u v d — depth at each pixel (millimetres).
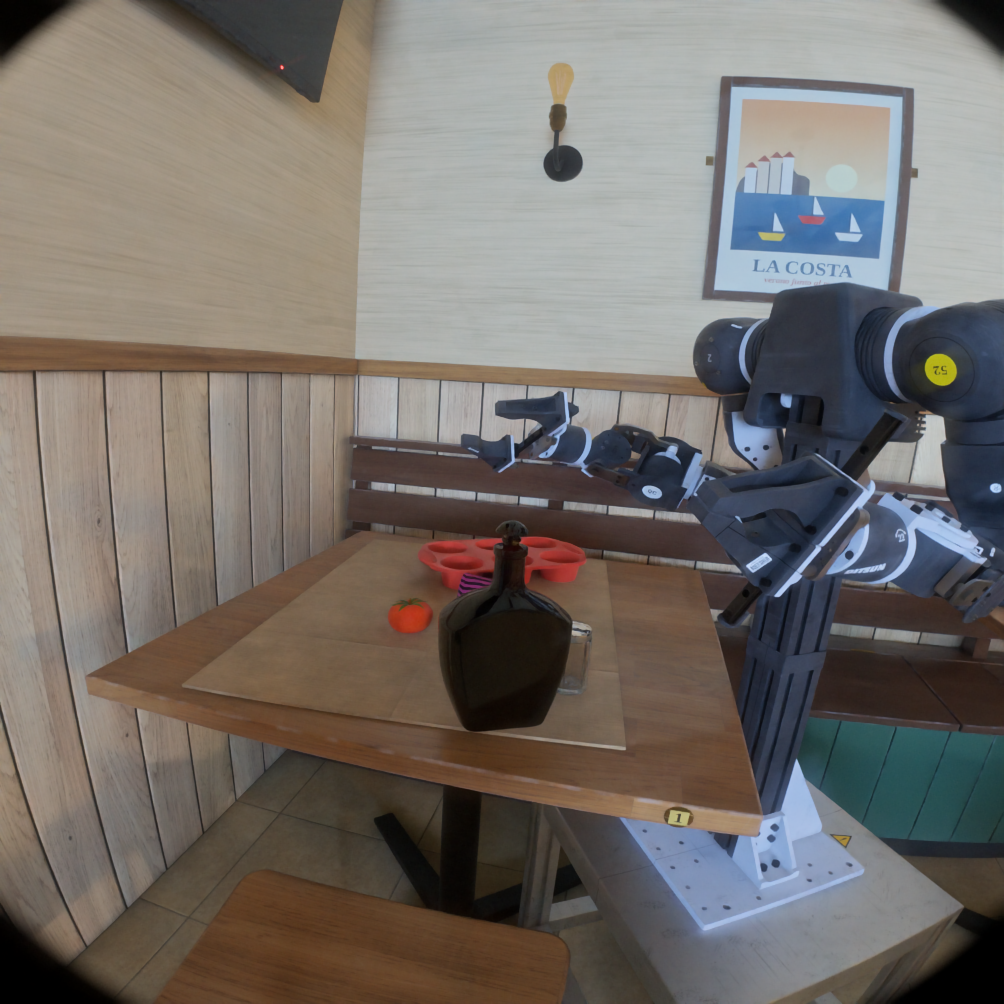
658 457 789
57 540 829
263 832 1243
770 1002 502
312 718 580
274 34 979
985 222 1262
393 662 699
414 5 1447
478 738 567
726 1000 509
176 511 1075
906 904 620
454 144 1505
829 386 549
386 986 532
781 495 310
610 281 1491
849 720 1136
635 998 894
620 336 1512
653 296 1475
